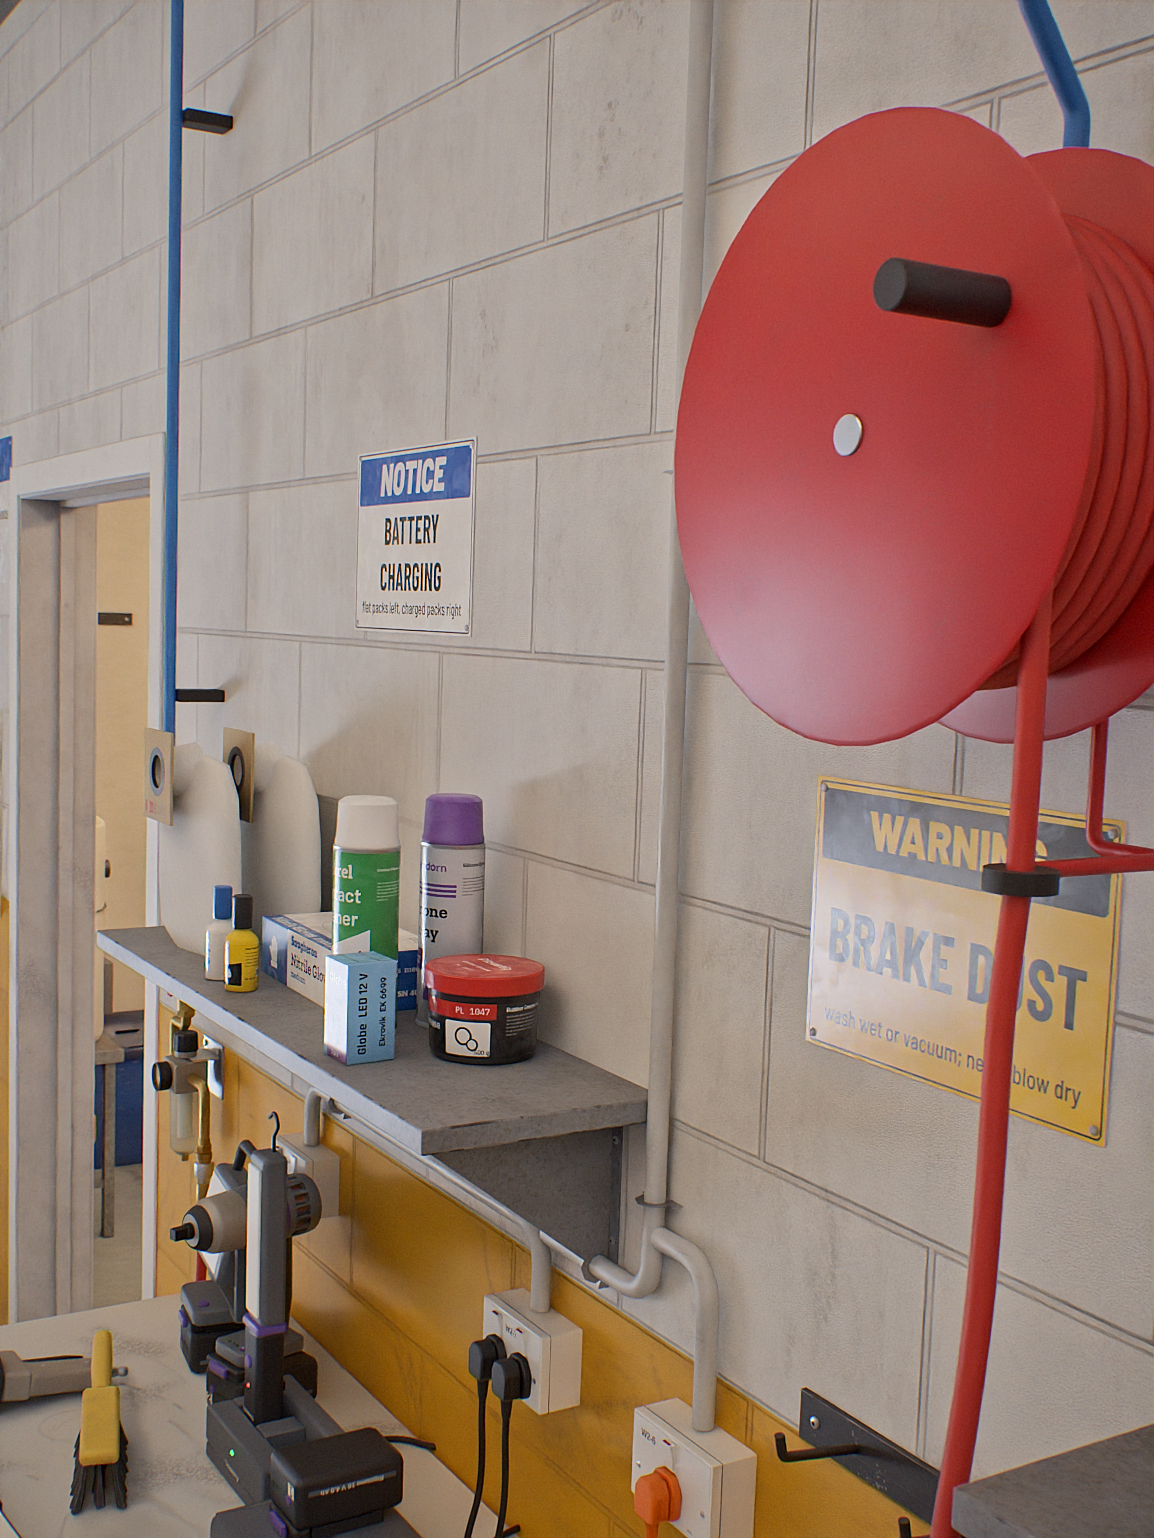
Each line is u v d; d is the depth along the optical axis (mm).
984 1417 1183
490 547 1765
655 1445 1453
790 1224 1363
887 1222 1264
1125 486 913
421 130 1880
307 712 2192
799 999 1347
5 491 3548
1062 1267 1119
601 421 1578
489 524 1766
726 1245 1437
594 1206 1578
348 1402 2030
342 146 2062
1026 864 890
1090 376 833
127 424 2824
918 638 938
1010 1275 1159
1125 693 982
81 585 3528
